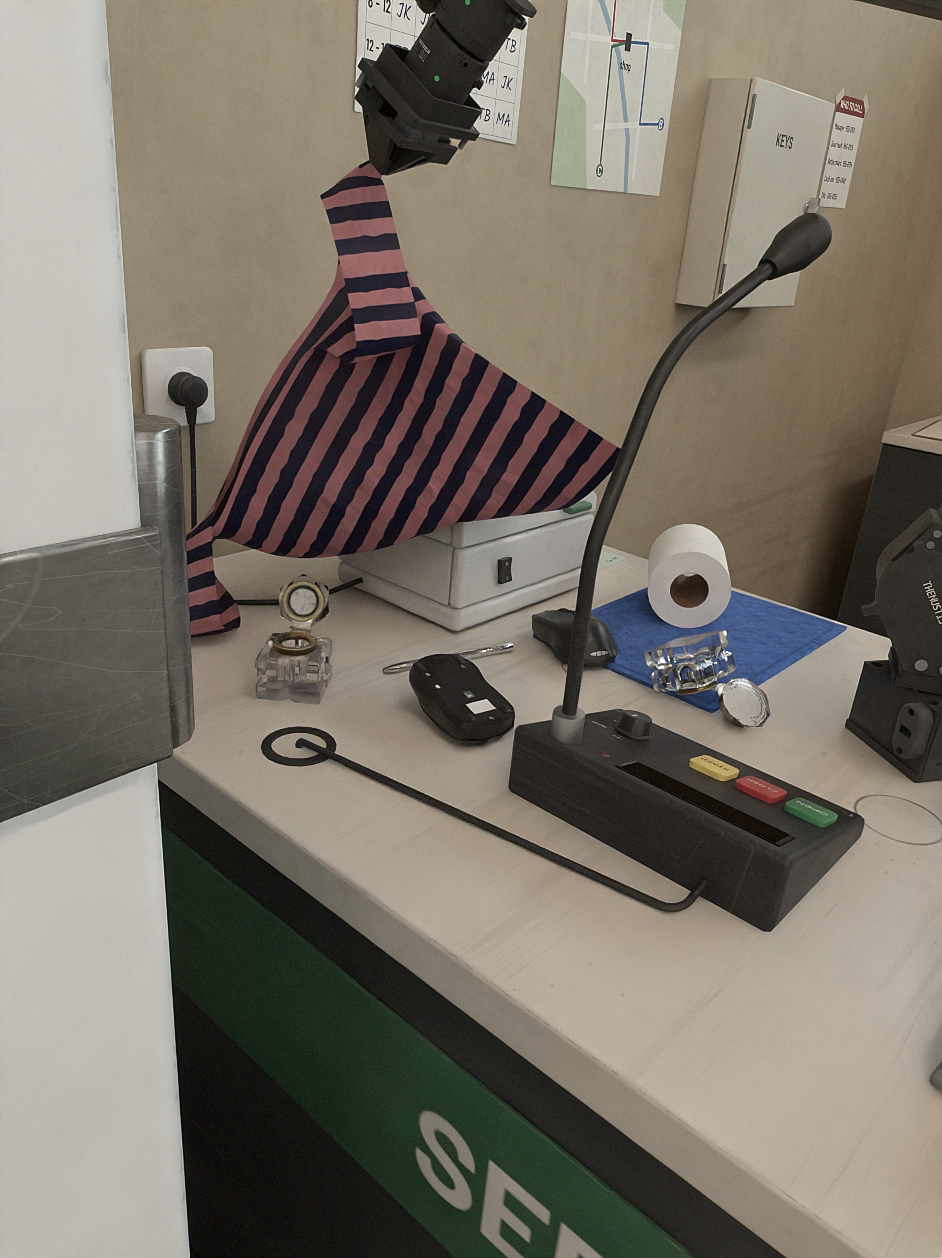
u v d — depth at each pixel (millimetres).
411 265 1243
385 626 988
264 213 1058
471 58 741
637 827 646
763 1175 443
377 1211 764
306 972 734
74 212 179
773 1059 505
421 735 789
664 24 1459
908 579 748
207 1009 877
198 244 1012
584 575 640
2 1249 252
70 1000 241
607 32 1371
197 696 820
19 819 213
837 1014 539
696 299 1710
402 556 996
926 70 2214
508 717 782
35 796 209
